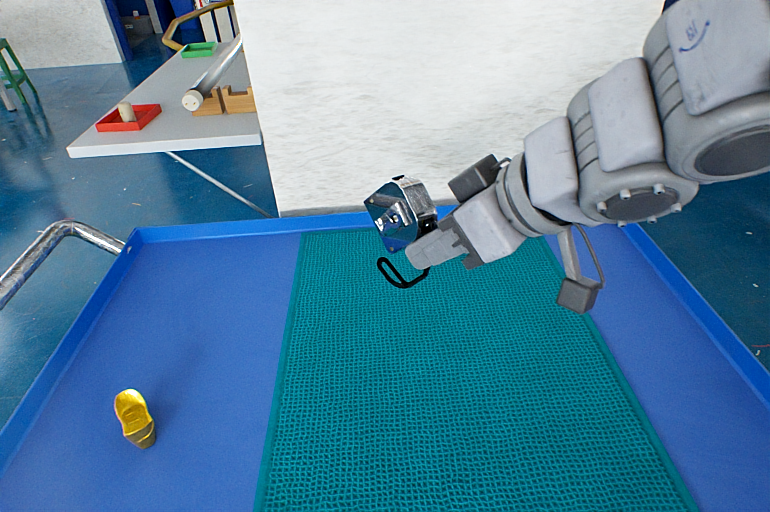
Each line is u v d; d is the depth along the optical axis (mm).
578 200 338
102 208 2558
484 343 595
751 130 236
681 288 641
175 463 491
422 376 559
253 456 492
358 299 672
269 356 600
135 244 797
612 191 299
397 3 672
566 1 682
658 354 570
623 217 326
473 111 768
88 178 2861
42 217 2514
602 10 691
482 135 792
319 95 740
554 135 337
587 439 484
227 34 4317
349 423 514
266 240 809
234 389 562
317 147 789
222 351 611
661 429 492
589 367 556
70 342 615
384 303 663
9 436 506
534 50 718
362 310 654
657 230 2129
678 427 493
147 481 477
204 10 3650
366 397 539
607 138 294
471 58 720
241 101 832
